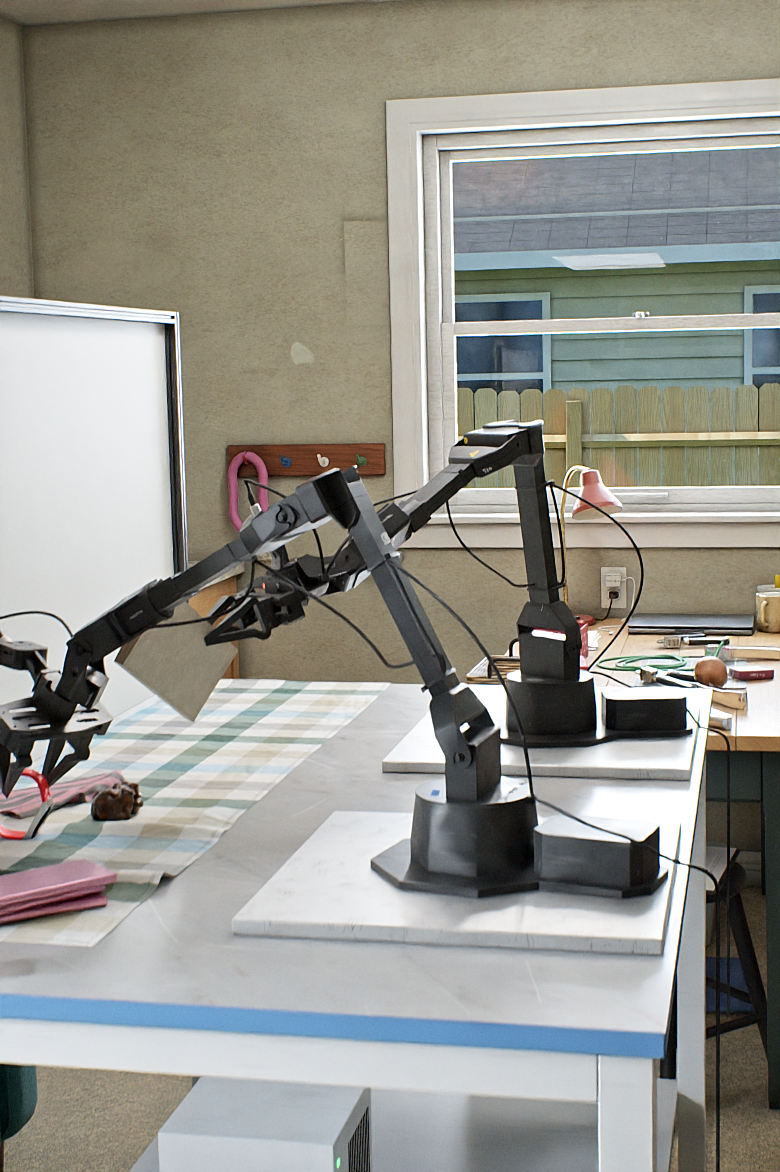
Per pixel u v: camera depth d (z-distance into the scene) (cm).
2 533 228.5
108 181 487.2
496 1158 261.6
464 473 225.6
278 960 155.0
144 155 484.1
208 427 490.2
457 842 171.2
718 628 439.1
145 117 482.7
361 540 175.4
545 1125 272.6
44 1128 329.5
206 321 486.4
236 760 236.0
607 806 207.0
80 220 490.3
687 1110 284.8
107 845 194.3
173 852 190.8
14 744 189.4
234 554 180.6
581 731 237.4
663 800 209.2
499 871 171.6
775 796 321.7
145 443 281.9
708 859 341.8
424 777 224.0
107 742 249.7
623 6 452.5
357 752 239.7
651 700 238.0
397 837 189.3
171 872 183.1
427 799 173.0
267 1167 230.1
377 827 193.7
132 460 276.1
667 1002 142.5
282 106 474.3
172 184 483.5
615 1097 138.7
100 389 262.5
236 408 487.8
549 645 238.7
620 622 464.1
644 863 167.0
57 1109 338.0
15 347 232.3
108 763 236.0
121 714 270.8
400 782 221.5
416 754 230.4
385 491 481.9
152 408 285.2
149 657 198.9
